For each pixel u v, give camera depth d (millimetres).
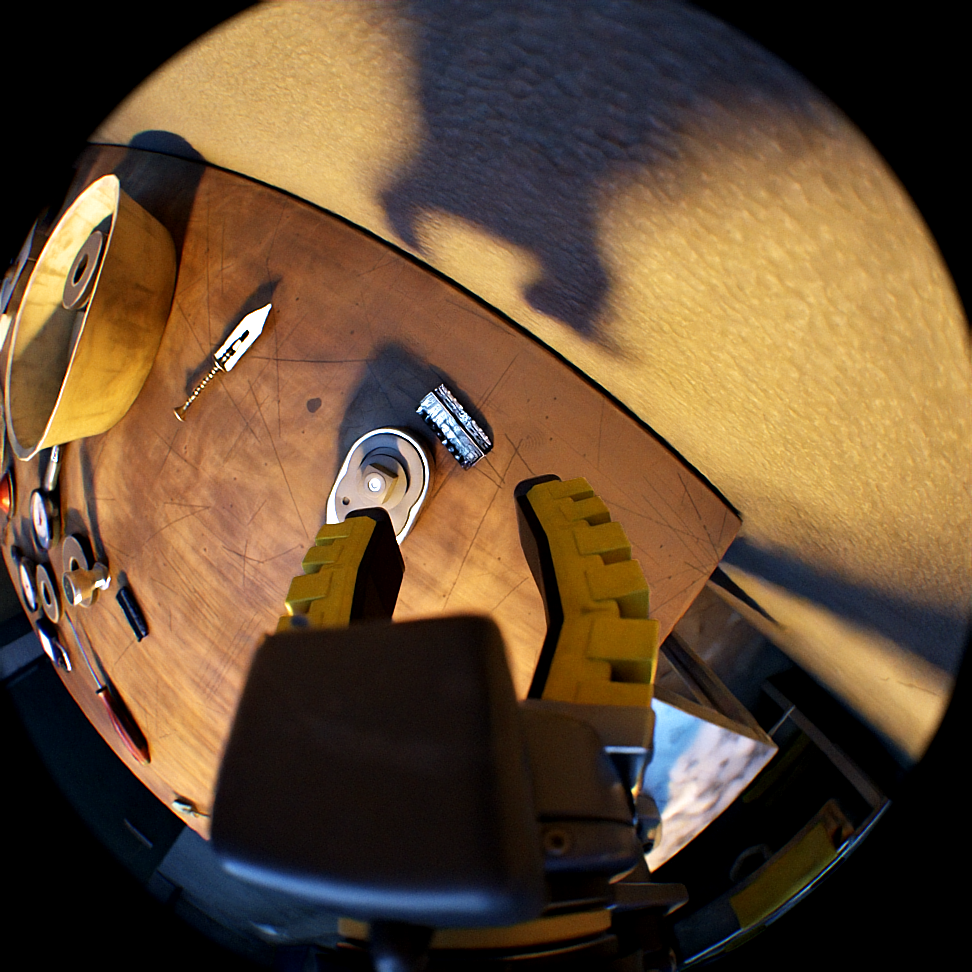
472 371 202
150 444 209
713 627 1097
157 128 123
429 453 192
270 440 207
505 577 211
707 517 207
